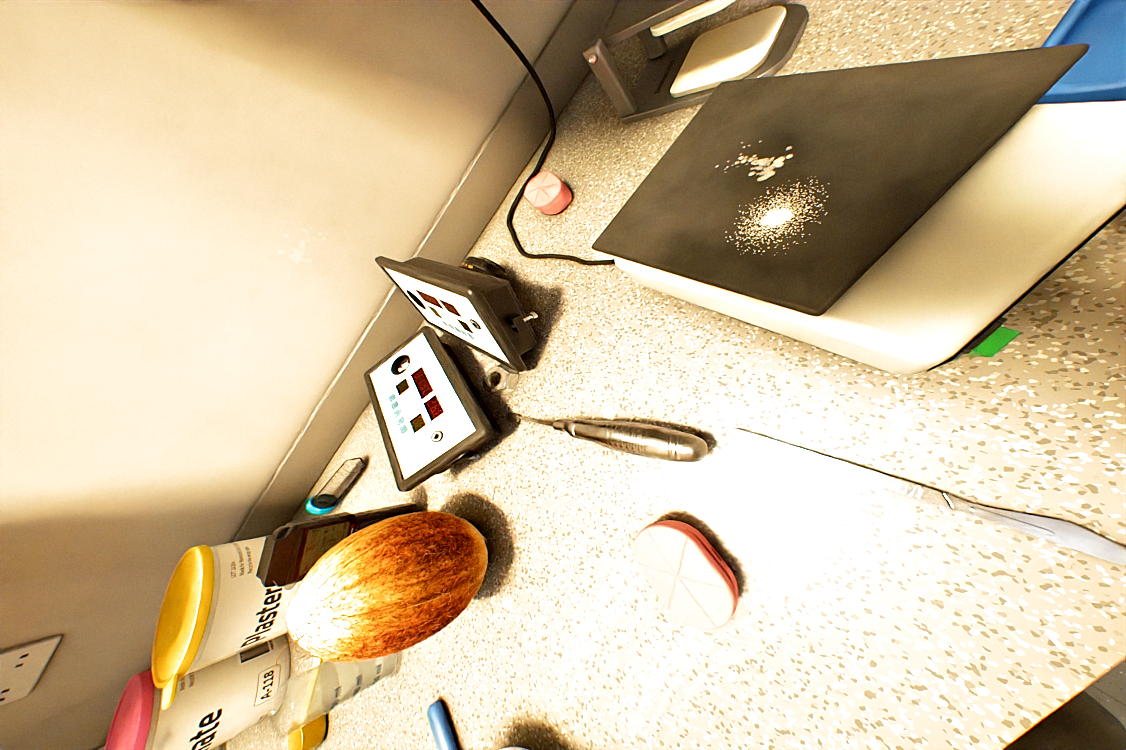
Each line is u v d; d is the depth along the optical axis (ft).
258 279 1.131
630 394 0.867
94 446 1.124
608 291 1.001
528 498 0.958
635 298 0.940
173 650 1.079
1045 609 0.442
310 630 0.648
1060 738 0.805
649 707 0.658
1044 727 0.835
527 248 1.279
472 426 0.981
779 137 0.541
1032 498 0.472
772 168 0.533
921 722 0.473
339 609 0.659
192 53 0.804
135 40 0.750
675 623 0.672
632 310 0.934
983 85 0.411
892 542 0.536
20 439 1.007
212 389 1.237
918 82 0.451
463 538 0.873
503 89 1.246
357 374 1.522
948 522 0.509
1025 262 0.402
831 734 0.517
